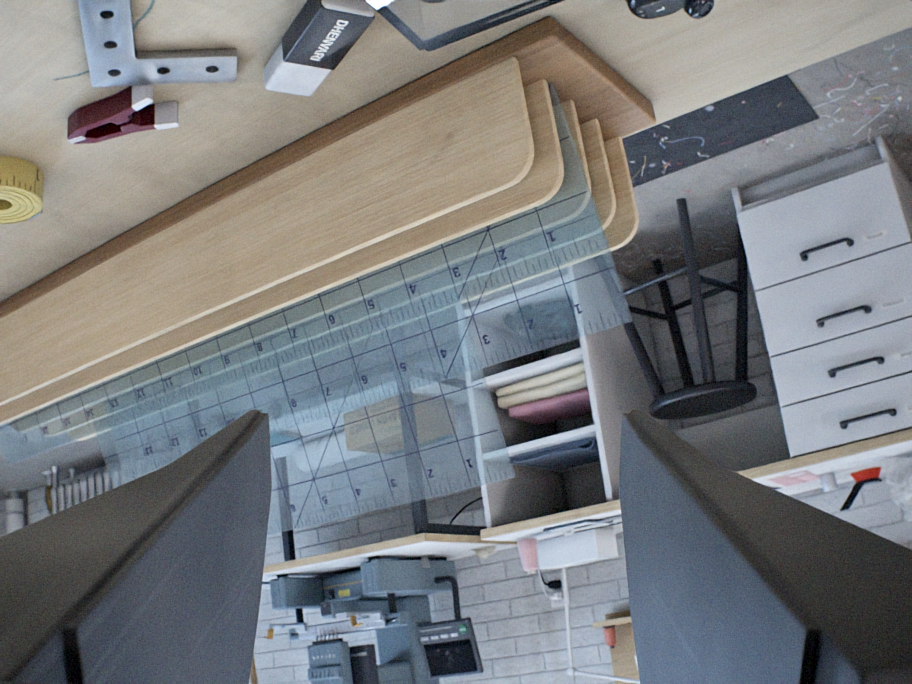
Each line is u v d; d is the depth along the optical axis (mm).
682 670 109
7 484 5217
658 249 3169
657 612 120
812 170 2693
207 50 403
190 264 514
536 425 3446
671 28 431
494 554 3665
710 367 2769
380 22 404
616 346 3149
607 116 476
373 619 3282
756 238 2699
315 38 389
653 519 122
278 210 483
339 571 3629
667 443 125
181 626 101
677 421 3349
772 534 94
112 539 93
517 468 3267
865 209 2533
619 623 3190
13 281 595
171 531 99
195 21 385
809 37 446
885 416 2421
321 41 391
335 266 489
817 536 93
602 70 444
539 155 432
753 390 2802
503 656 3569
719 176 2703
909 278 2439
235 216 500
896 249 2470
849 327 2512
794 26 437
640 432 132
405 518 3919
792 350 2599
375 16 399
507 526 2994
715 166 2641
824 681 73
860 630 73
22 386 589
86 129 428
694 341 3361
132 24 378
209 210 513
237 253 495
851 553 88
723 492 106
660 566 119
